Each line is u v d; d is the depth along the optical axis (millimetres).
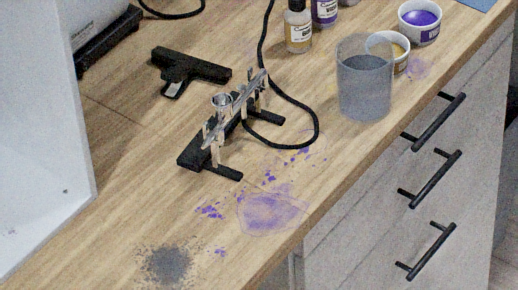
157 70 1839
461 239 2259
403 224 2011
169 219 1645
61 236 1627
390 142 1768
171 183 1688
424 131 1940
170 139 1744
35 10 1492
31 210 1642
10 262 1583
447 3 1933
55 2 1460
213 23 1909
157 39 1886
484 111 2115
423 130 1939
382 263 2001
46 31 1503
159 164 1712
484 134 2155
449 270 2270
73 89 1546
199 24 1908
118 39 1887
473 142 2127
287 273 1789
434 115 1948
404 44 1833
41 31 1509
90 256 1604
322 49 1865
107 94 1807
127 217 1648
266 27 1893
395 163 1895
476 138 2131
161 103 1792
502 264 2751
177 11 1929
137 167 1709
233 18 1916
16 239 1609
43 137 1646
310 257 1777
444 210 2136
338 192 1692
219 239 1621
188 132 1753
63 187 1669
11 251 1595
